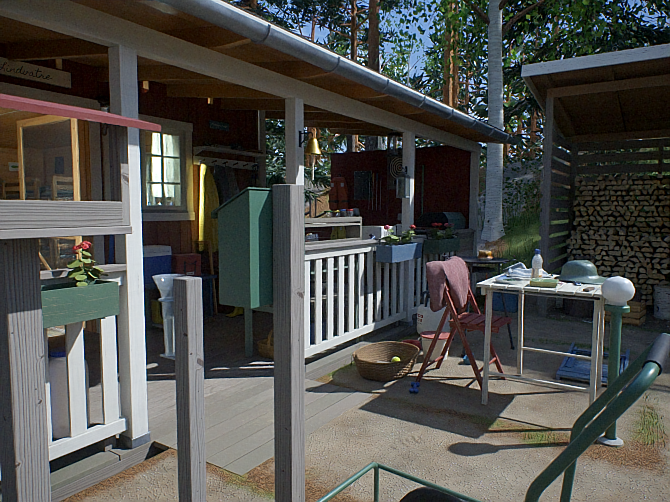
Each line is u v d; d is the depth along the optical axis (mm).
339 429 2649
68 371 2188
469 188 6590
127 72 2309
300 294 1543
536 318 5369
